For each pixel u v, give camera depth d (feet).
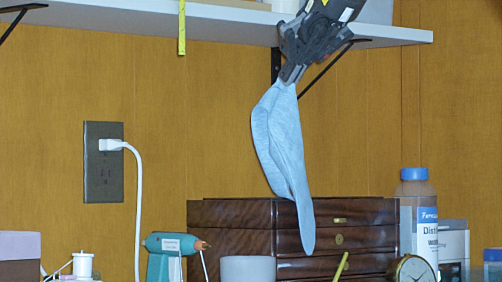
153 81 6.689
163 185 6.721
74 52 6.352
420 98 7.956
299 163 6.066
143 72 6.645
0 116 6.056
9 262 5.157
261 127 6.146
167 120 6.748
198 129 6.894
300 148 6.091
